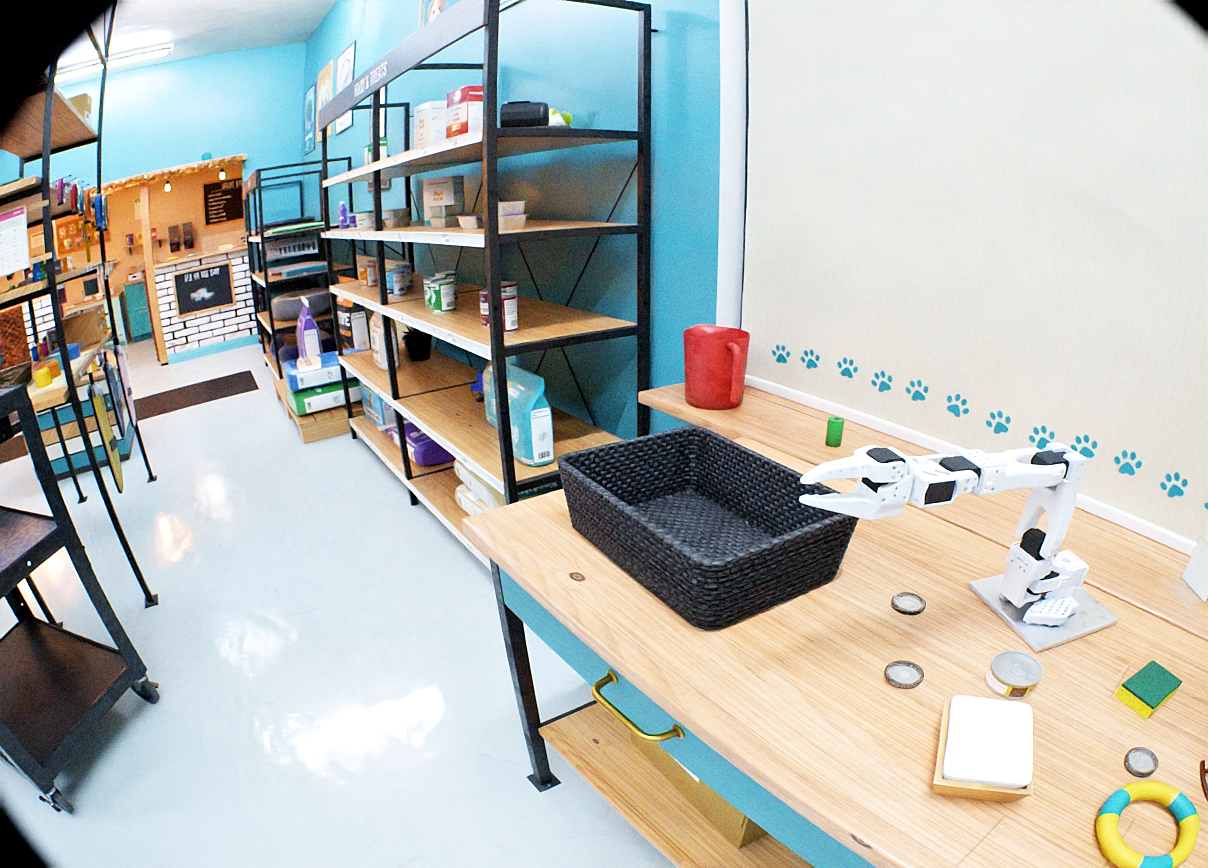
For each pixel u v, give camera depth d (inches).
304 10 137.29
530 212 82.60
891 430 51.93
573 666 35.47
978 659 26.54
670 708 25.50
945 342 45.75
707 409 57.37
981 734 21.09
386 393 95.66
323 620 73.08
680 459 41.04
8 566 35.75
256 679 61.83
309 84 175.94
